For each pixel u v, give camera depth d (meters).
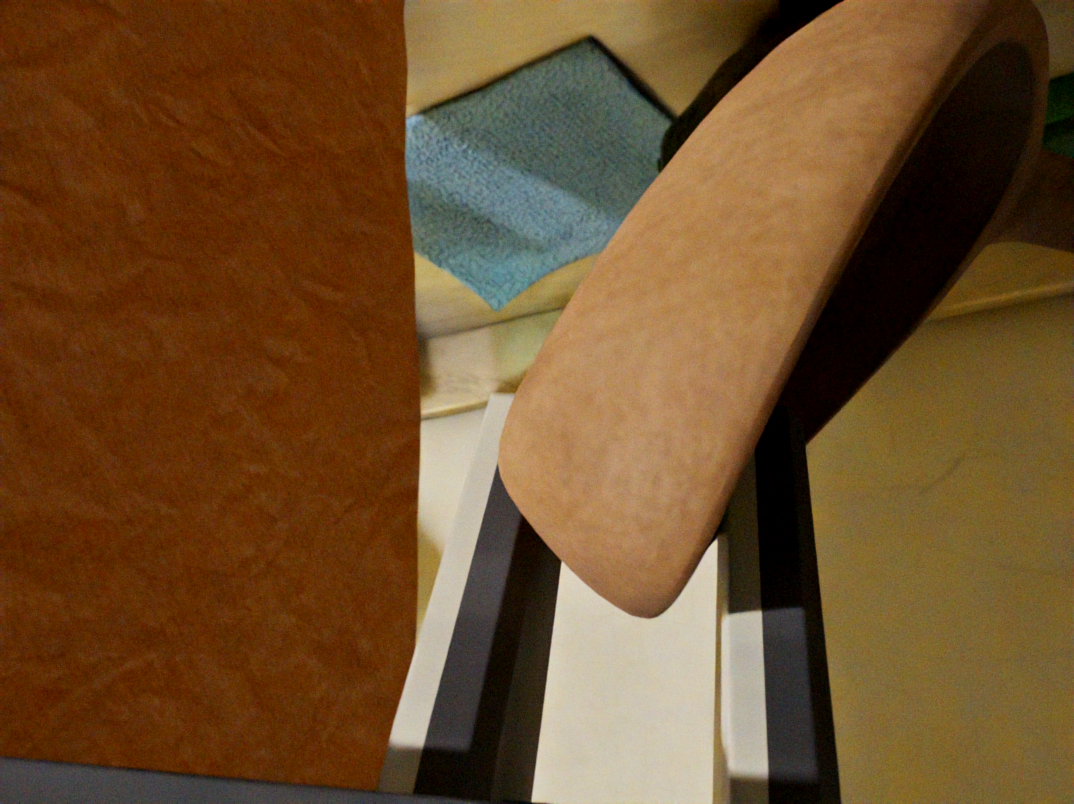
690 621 0.714
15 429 0.171
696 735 0.694
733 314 0.083
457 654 0.098
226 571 0.203
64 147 0.190
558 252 0.693
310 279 0.255
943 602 0.648
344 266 0.269
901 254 0.154
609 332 0.087
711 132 0.092
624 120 0.547
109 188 0.201
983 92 0.128
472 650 0.099
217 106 0.235
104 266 0.195
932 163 0.145
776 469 0.118
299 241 0.253
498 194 0.616
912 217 0.151
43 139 0.186
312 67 0.264
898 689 0.647
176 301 0.210
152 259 0.208
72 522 0.175
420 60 0.495
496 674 0.097
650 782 0.700
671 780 0.694
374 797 0.075
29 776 0.078
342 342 0.260
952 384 0.676
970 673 0.632
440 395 0.820
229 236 0.230
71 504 0.176
